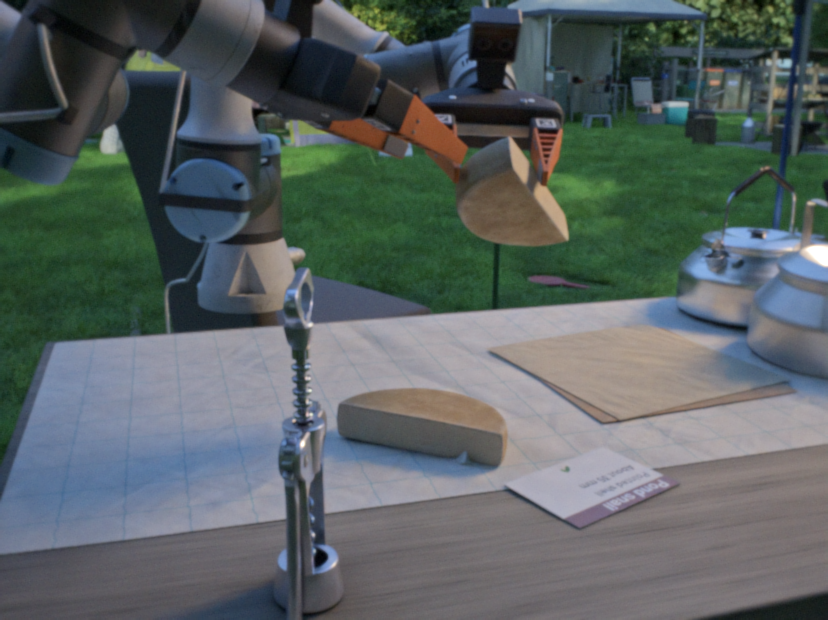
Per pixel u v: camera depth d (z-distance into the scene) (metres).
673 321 1.033
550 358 0.891
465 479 0.638
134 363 0.875
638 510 0.597
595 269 4.545
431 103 0.743
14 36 0.499
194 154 0.902
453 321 1.026
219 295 1.050
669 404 0.773
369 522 0.580
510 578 0.517
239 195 0.900
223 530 0.567
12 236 5.009
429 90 0.875
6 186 7.447
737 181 7.731
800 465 0.664
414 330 0.991
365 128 0.671
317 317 2.010
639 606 0.490
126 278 4.171
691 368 0.864
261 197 0.965
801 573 0.521
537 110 0.746
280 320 1.993
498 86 0.767
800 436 0.714
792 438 0.710
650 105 17.303
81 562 0.527
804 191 7.148
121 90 0.627
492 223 0.724
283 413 0.755
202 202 0.902
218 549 0.545
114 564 0.526
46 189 7.116
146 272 4.310
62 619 0.472
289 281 1.079
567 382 0.825
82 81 0.504
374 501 0.606
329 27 0.965
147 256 4.683
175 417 0.744
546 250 5.009
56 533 0.558
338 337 0.963
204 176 0.896
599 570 0.526
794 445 0.697
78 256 4.571
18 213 5.986
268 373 0.851
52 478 0.632
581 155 9.915
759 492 0.622
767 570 0.525
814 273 0.852
